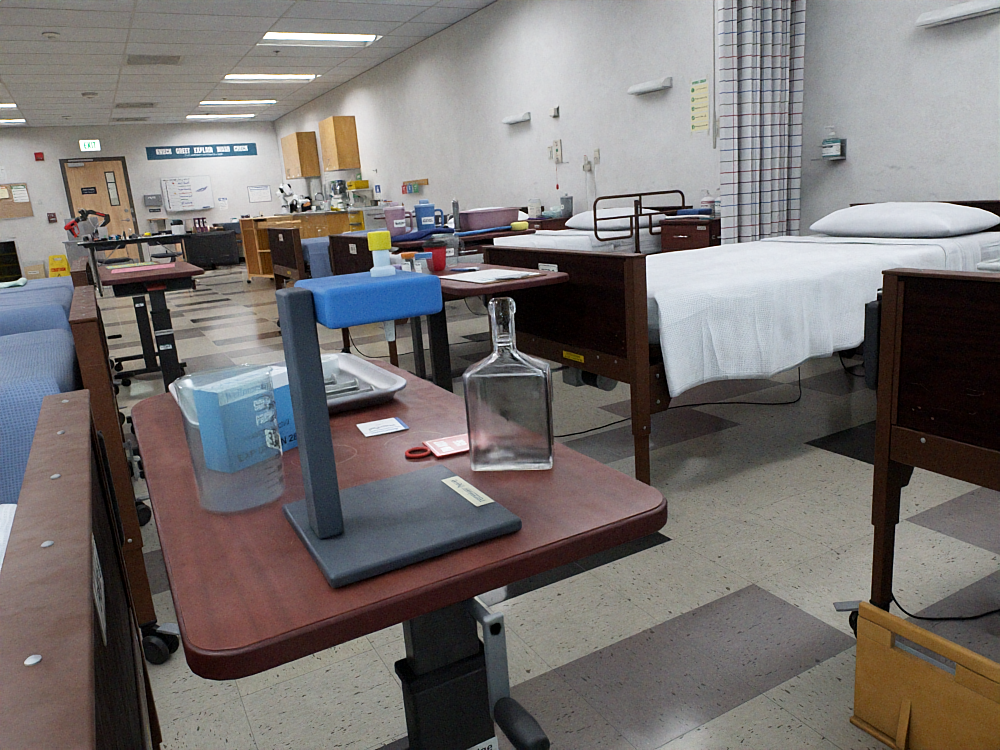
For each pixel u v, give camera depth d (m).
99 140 13.362
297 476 0.722
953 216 3.071
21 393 1.544
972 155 3.402
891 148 3.732
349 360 1.141
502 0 6.641
